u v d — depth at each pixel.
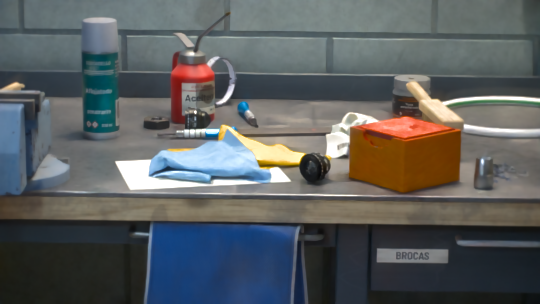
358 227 2.415
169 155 2.525
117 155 2.589
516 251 2.426
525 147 2.667
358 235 2.418
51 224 2.430
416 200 2.361
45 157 2.465
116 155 2.589
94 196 2.371
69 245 3.145
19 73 3.029
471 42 3.027
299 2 3.016
